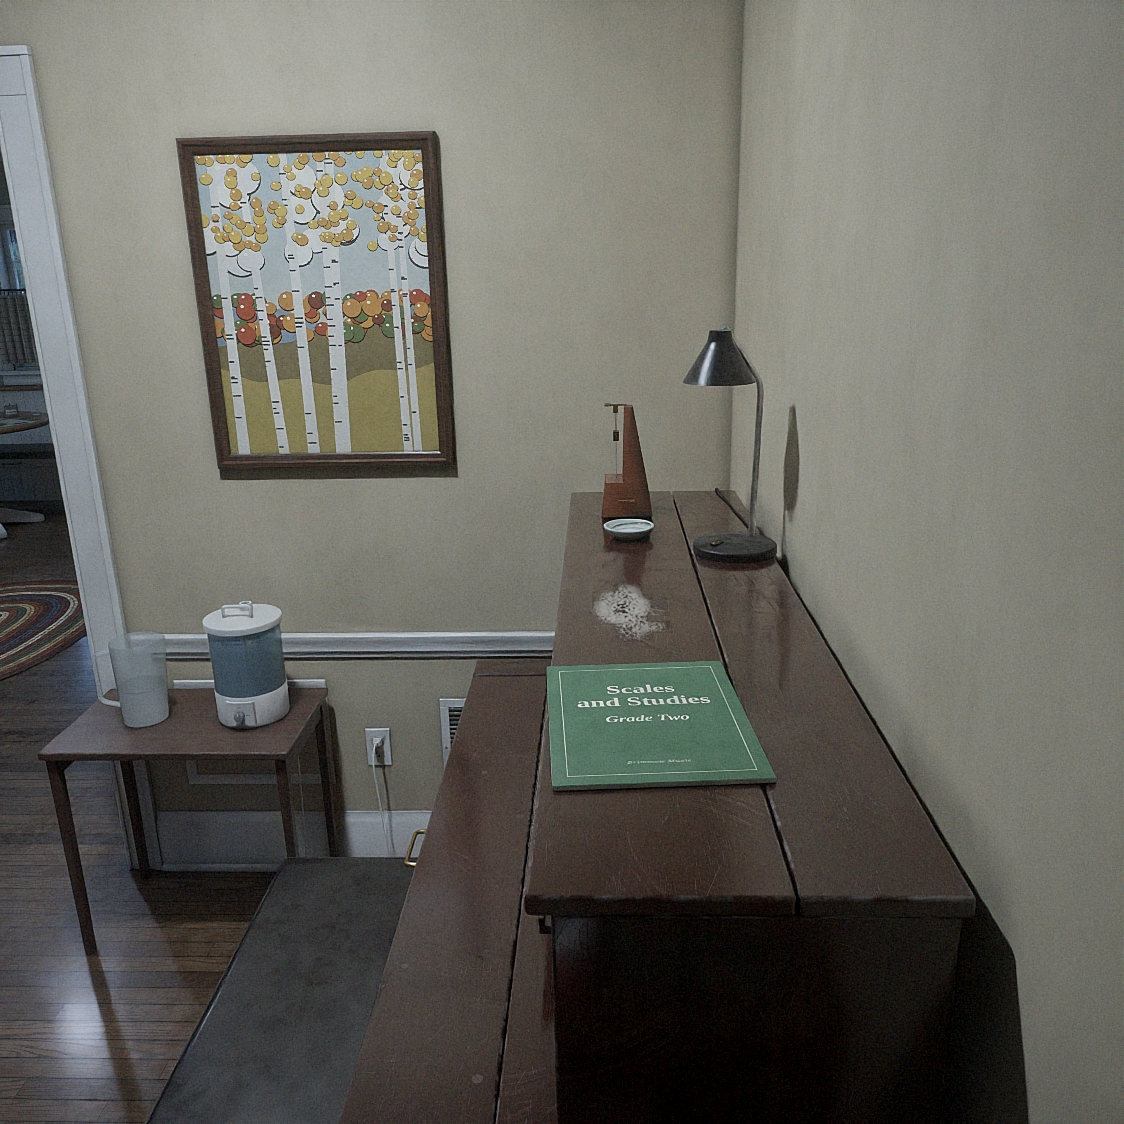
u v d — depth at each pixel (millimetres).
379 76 2286
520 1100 1124
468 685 2739
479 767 1872
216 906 2759
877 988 846
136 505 2619
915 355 1036
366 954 1816
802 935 832
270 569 2659
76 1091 2148
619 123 2297
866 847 881
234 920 2698
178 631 2723
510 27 2246
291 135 2311
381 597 2671
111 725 2524
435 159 2316
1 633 4875
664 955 843
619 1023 867
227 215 2385
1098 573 659
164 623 2717
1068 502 700
